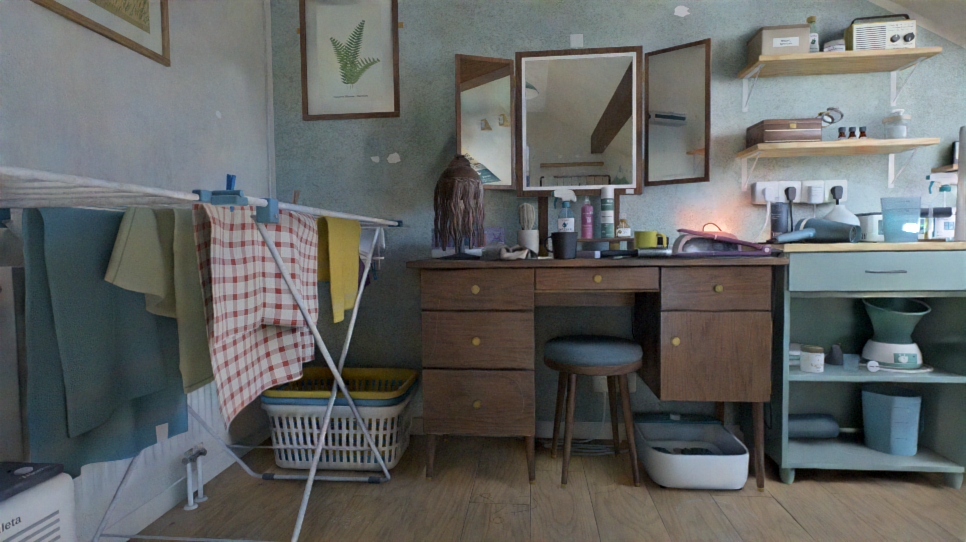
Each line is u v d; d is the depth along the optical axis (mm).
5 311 1054
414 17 2167
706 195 2085
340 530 1498
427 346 1753
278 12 2224
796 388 2053
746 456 1687
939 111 1985
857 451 1815
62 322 971
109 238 1067
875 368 1746
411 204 2206
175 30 1682
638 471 1860
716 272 1648
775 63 1884
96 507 1363
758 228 2071
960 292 1655
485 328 1731
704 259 1631
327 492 1732
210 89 1863
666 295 1667
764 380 1649
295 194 1264
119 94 1451
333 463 1890
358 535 1471
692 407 2131
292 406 1856
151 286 1022
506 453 2035
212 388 1713
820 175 2039
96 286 1033
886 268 1655
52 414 986
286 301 1150
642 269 1670
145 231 1021
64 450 1008
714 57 2057
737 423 2116
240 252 1019
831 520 1516
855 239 1751
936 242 1638
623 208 2120
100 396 1047
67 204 854
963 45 1965
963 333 1679
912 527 1474
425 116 2182
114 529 1415
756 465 1699
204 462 1811
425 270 1741
